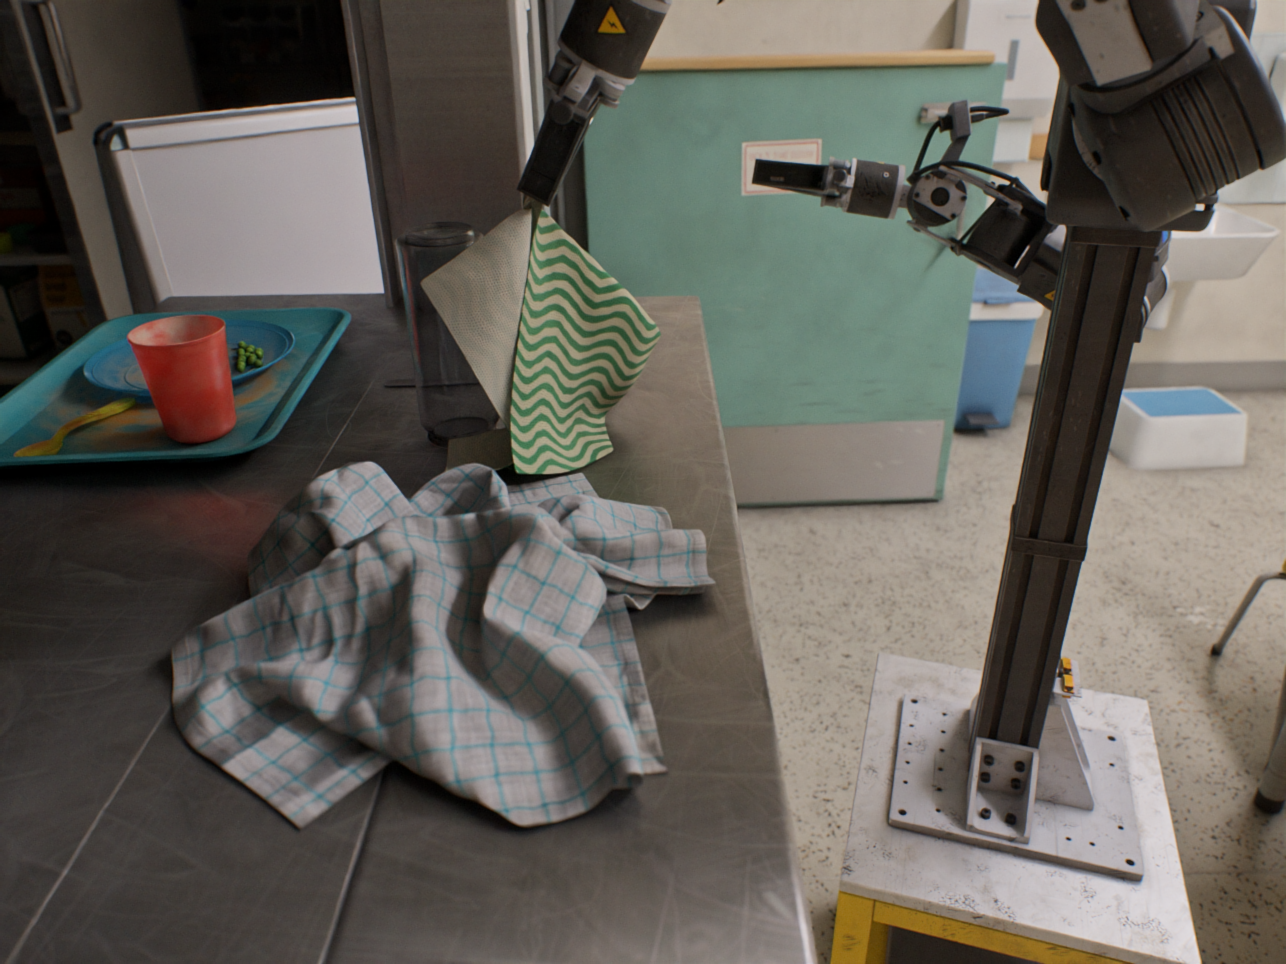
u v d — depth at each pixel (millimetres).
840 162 1016
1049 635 927
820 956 1381
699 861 424
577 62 614
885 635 2028
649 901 406
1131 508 2473
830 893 1473
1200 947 1384
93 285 2563
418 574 537
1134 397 2740
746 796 456
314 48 4875
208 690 506
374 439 804
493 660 513
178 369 751
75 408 861
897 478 2468
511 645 501
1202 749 1725
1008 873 940
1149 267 745
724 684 527
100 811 455
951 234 2168
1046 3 520
